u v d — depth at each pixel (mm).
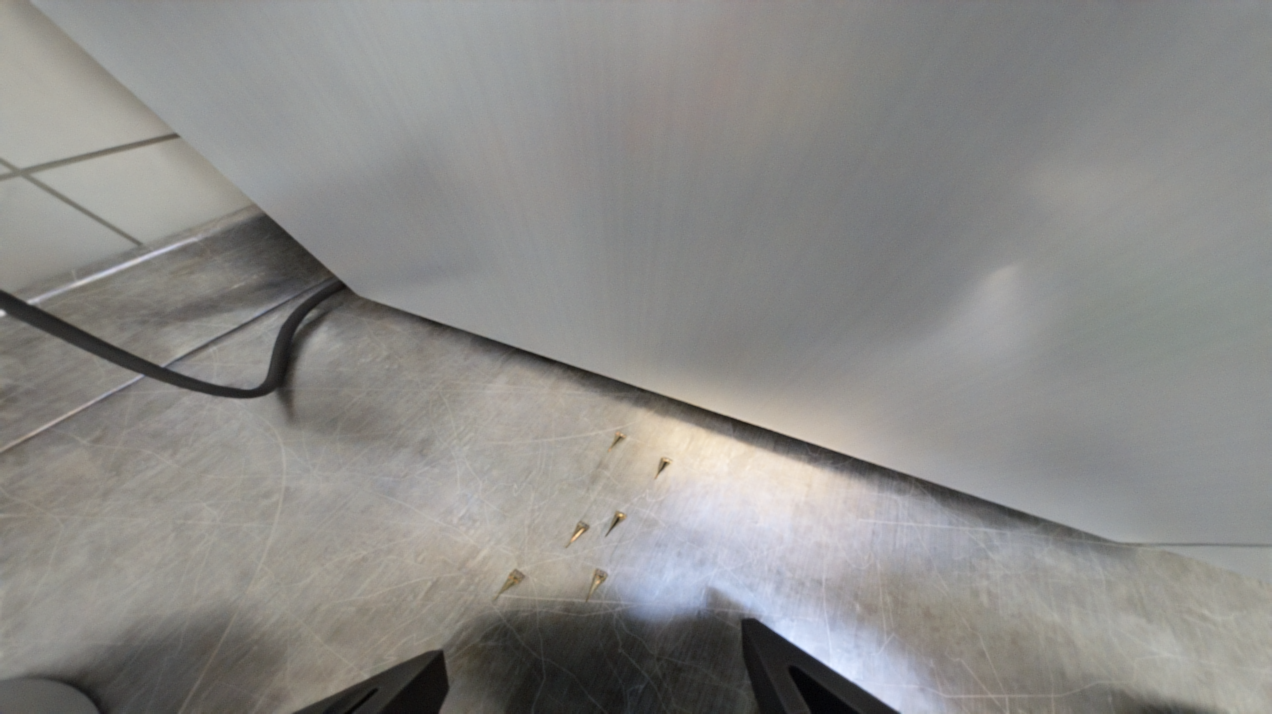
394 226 127
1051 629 128
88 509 147
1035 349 74
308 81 84
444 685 96
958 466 127
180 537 141
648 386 168
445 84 72
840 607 131
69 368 167
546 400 187
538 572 136
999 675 119
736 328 105
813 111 53
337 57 75
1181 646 125
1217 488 89
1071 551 145
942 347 83
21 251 153
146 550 138
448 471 161
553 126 71
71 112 148
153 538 141
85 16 93
